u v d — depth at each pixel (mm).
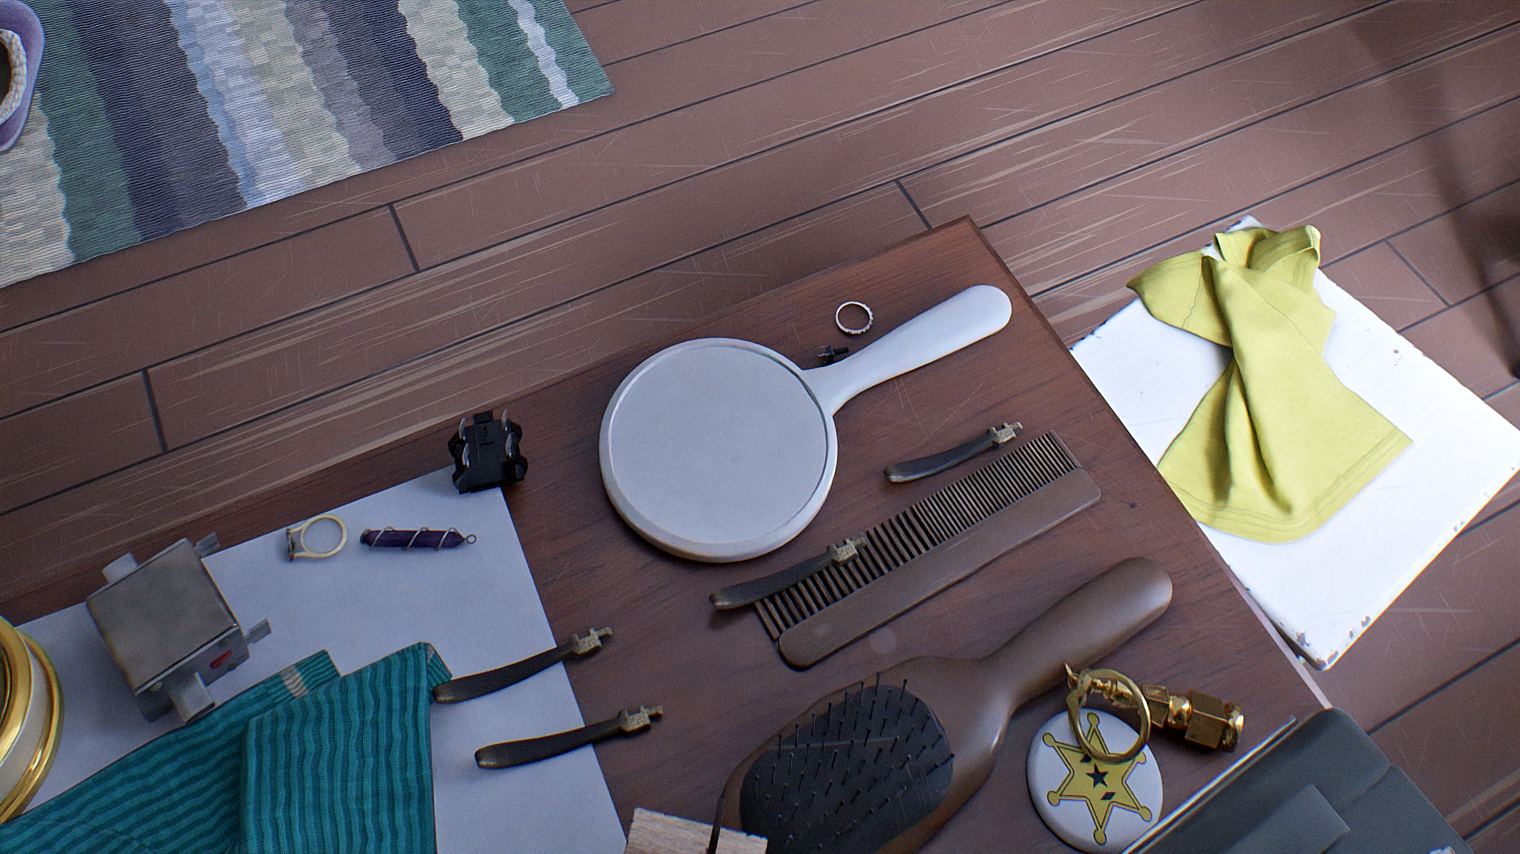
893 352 776
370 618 671
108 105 1985
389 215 1901
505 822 616
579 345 1786
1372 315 1392
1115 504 738
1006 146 2066
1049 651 666
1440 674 1589
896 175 2012
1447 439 1304
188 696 626
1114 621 679
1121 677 645
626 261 1878
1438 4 2351
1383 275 1960
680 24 2186
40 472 1627
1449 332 1904
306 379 1729
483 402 1724
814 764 621
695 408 745
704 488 716
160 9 2115
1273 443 1264
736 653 672
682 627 679
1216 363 1339
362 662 657
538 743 635
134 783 611
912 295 816
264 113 1997
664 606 685
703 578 695
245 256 1842
